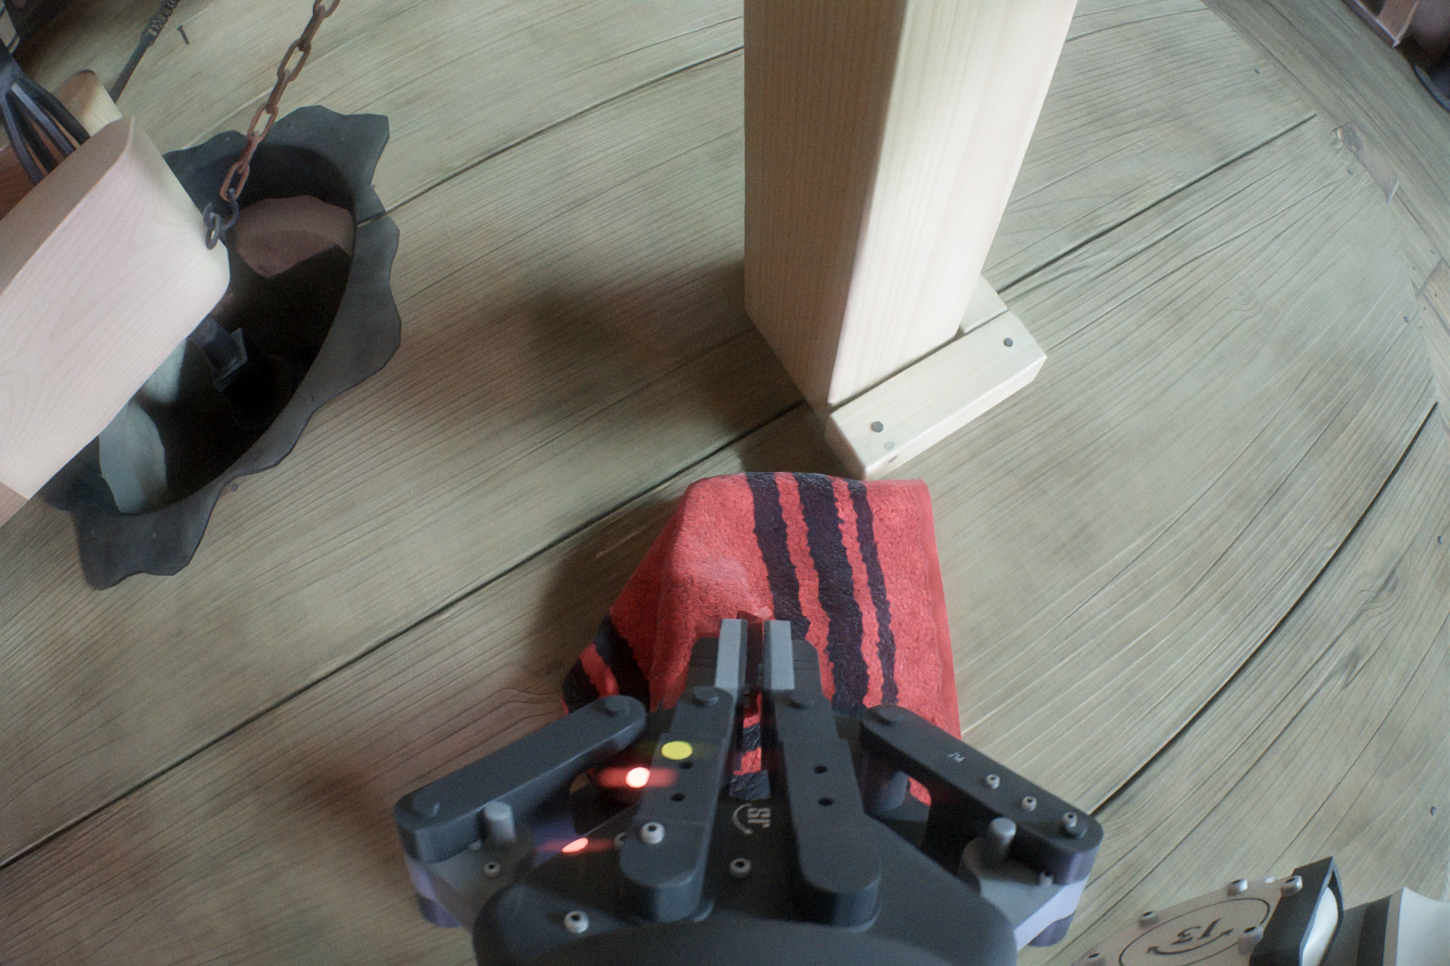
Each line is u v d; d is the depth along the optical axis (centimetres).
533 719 34.5
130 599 36.6
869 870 10.1
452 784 12.8
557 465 39.3
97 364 33.0
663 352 41.6
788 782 12.6
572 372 41.3
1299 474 38.1
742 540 35.9
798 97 24.8
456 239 45.1
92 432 35.1
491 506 38.5
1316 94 142.1
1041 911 10.8
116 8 66.5
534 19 53.6
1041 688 34.4
